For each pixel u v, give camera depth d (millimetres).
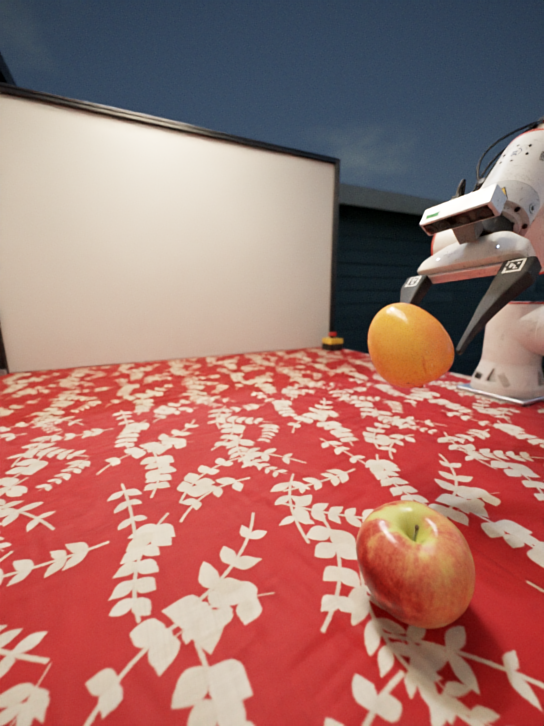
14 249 971
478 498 372
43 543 307
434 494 380
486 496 376
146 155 1074
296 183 1324
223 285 1272
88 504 365
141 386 857
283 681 196
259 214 1281
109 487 398
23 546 304
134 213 1091
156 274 1157
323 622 231
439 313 3618
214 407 688
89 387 850
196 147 1135
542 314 663
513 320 700
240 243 1269
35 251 994
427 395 763
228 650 213
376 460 460
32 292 1010
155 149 1082
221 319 1294
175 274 1185
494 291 341
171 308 1202
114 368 1081
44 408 688
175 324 1219
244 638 220
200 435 548
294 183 1320
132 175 1067
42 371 1043
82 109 973
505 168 413
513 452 481
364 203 2589
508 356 717
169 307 1198
